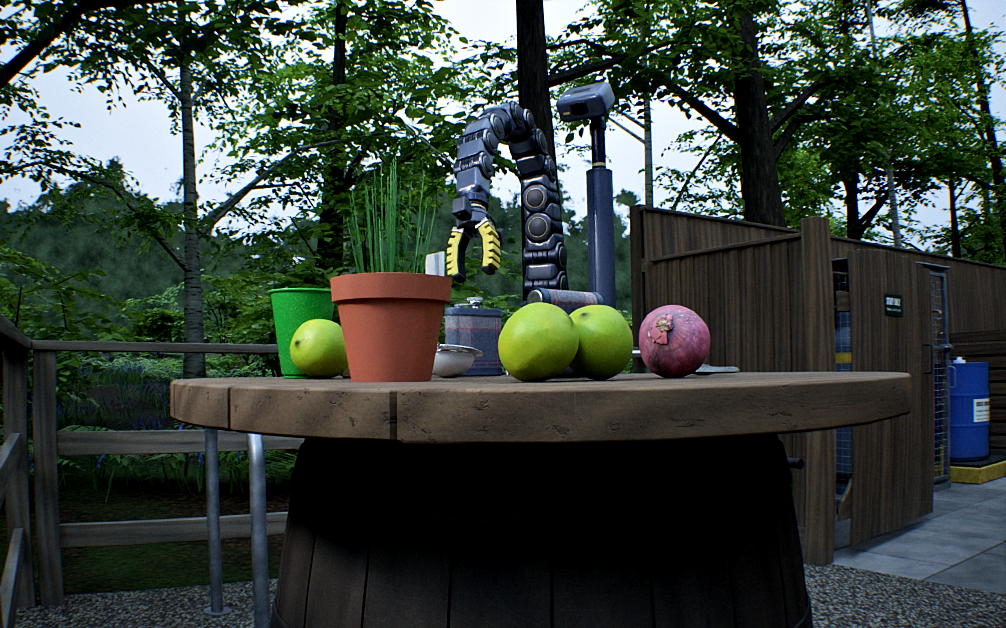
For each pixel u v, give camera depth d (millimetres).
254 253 11106
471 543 610
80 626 2433
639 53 8810
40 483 2646
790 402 521
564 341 647
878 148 10214
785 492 736
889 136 11571
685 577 612
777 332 3590
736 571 637
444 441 496
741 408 509
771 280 3624
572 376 828
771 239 3613
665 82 9562
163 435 2931
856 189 17814
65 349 2720
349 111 14356
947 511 4199
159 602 2793
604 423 489
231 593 2979
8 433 2599
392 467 655
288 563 745
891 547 3481
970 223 24578
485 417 492
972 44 11113
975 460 5245
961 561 3108
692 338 739
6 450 2059
